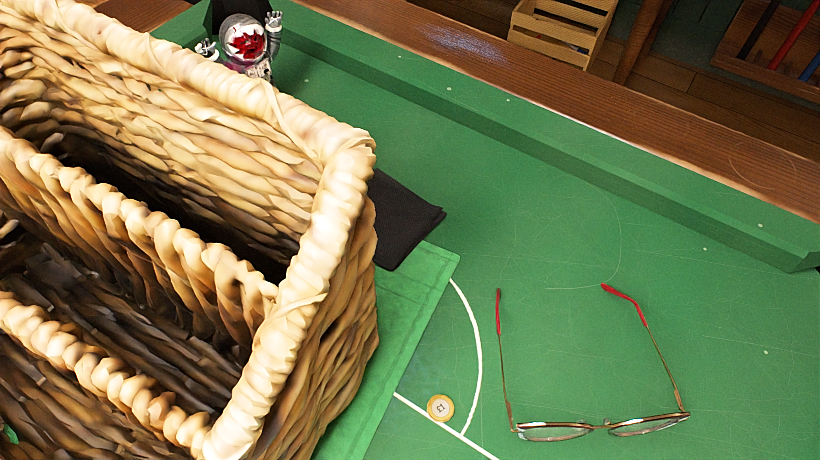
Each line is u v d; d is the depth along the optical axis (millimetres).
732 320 514
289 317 268
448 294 521
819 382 481
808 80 1774
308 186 335
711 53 1937
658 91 1910
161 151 401
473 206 586
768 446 447
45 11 331
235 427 268
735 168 576
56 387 436
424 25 710
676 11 1910
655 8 1480
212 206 431
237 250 479
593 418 456
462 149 635
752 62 1821
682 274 543
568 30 1776
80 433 416
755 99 1901
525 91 639
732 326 511
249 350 397
